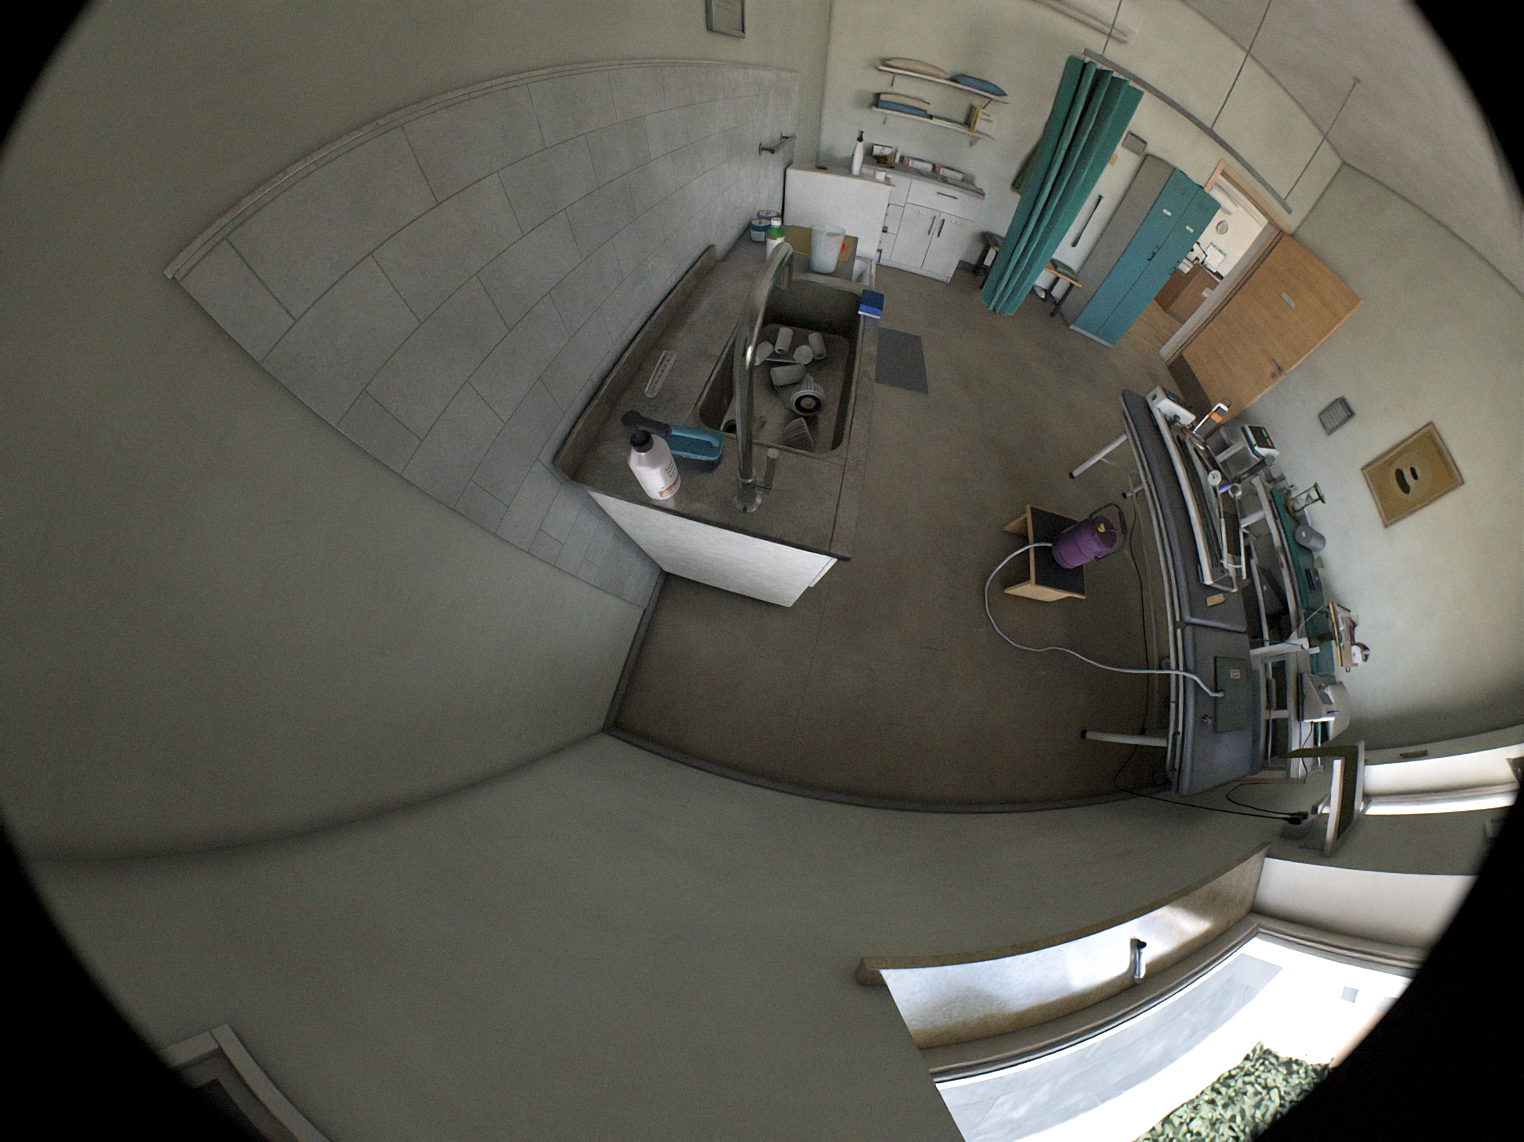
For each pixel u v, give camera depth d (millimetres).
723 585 1224
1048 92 1108
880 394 1906
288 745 130
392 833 207
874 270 1718
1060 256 2203
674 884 384
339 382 197
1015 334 2288
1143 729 927
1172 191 973
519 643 577
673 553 971
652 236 655
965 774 1002
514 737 568
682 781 863
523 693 599
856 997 164
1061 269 2113
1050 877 376
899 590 1387
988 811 852
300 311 137
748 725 1149
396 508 300
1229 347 1468
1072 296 2350
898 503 1581
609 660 1035
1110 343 2299
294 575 174
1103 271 1874
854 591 1391
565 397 570
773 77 873
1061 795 878
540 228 377
